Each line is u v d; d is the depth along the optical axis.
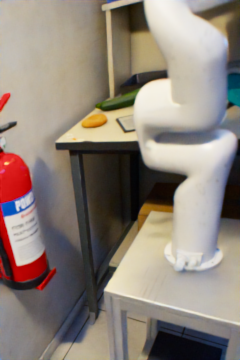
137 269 0.847
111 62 1.341
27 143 1.101
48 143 1.202
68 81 1.233
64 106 1.243
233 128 0.902
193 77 0.540
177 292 0.757
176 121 0.616
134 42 1.437
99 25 1.342
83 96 1.344
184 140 0.672
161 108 0.622
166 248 0.868
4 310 1.174
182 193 0.723
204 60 0.518
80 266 1.633
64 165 1.324
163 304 0.739
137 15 1.377
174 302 0.736
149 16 0.524
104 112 1.289
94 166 1.550
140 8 1.358
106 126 1.157
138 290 0.790
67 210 1.415
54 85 1.165
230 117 0.965
